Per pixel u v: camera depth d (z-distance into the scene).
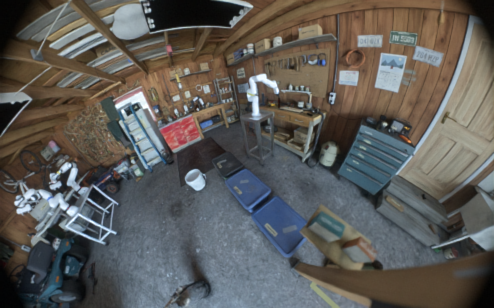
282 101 2.157
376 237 0.616
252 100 1.431
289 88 1.746
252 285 0.631
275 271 0.713
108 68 0.744
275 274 0.690
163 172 2.210
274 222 0.912
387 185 0.840
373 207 0.887
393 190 0.743
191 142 3.137
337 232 0.288
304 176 1.603
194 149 2.842
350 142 1.346
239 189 1.289
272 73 1.842
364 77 0.753
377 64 0.540
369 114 0.923
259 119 1.404
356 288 0.109
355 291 0.103
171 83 2.329
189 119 2.742
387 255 0.415
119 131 1.646
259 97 2.679
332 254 0.293
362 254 0.196
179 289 0.393
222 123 4.065
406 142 0.484
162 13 0.383
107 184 1.532
